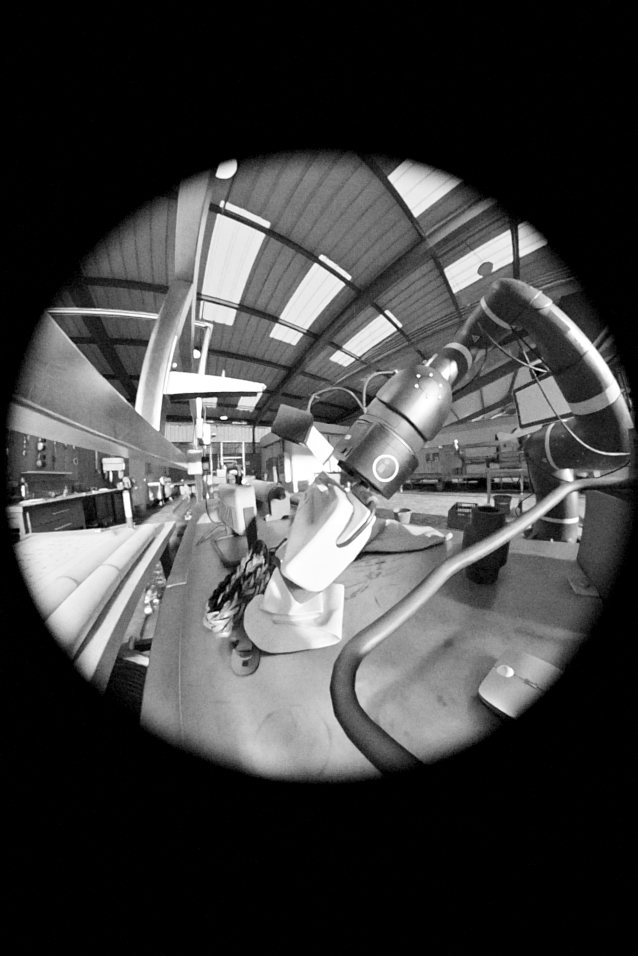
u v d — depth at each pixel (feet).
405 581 0.707
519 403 1.284
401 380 0.541
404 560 0.901
